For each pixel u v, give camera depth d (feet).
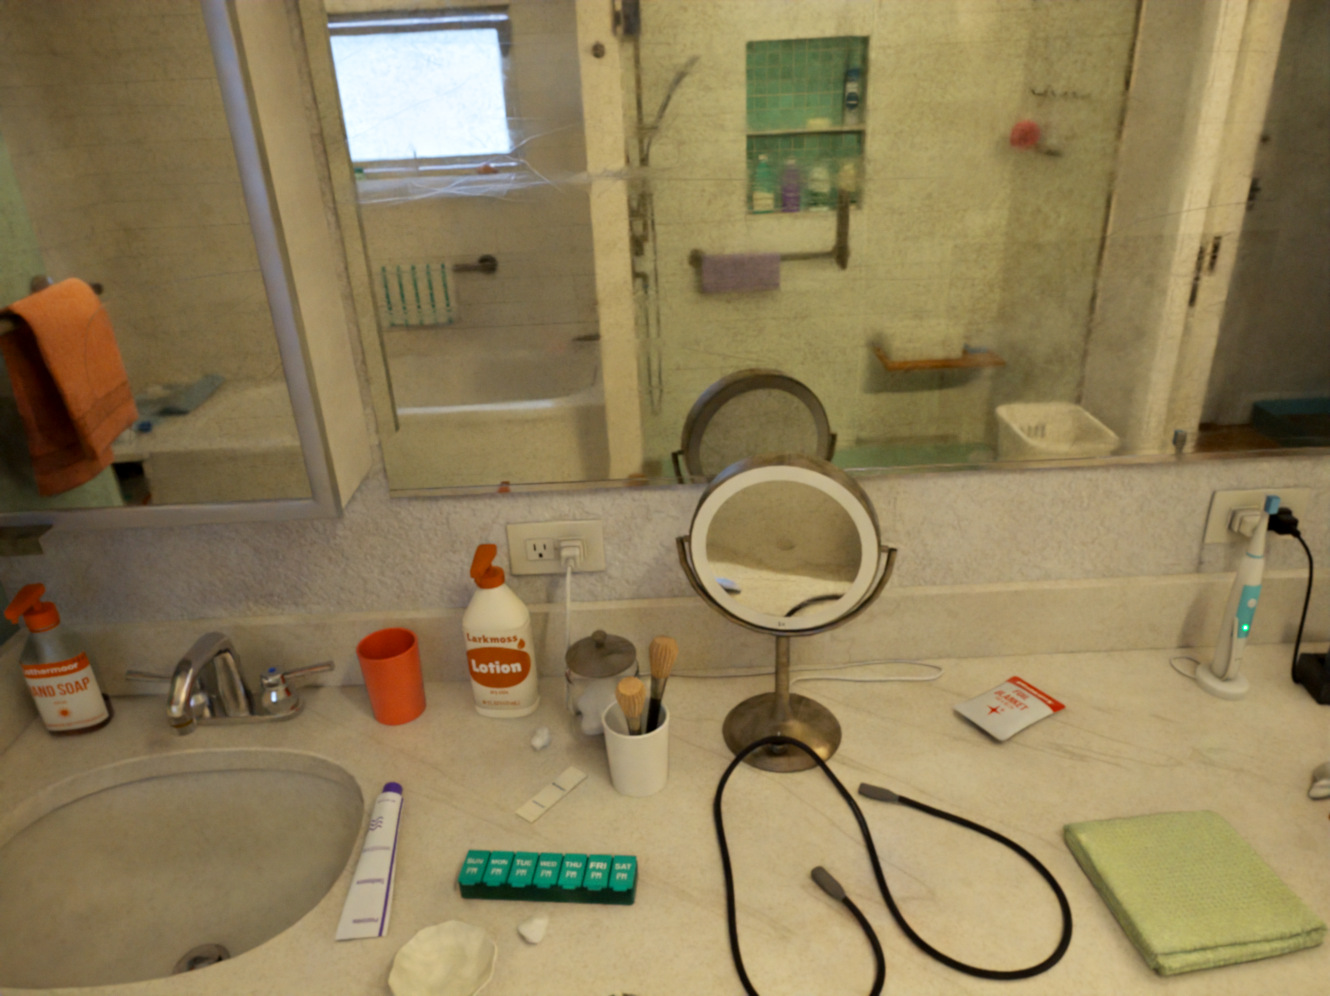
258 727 3.718
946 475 3.648
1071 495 3.694
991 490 3.679
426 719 3.718
